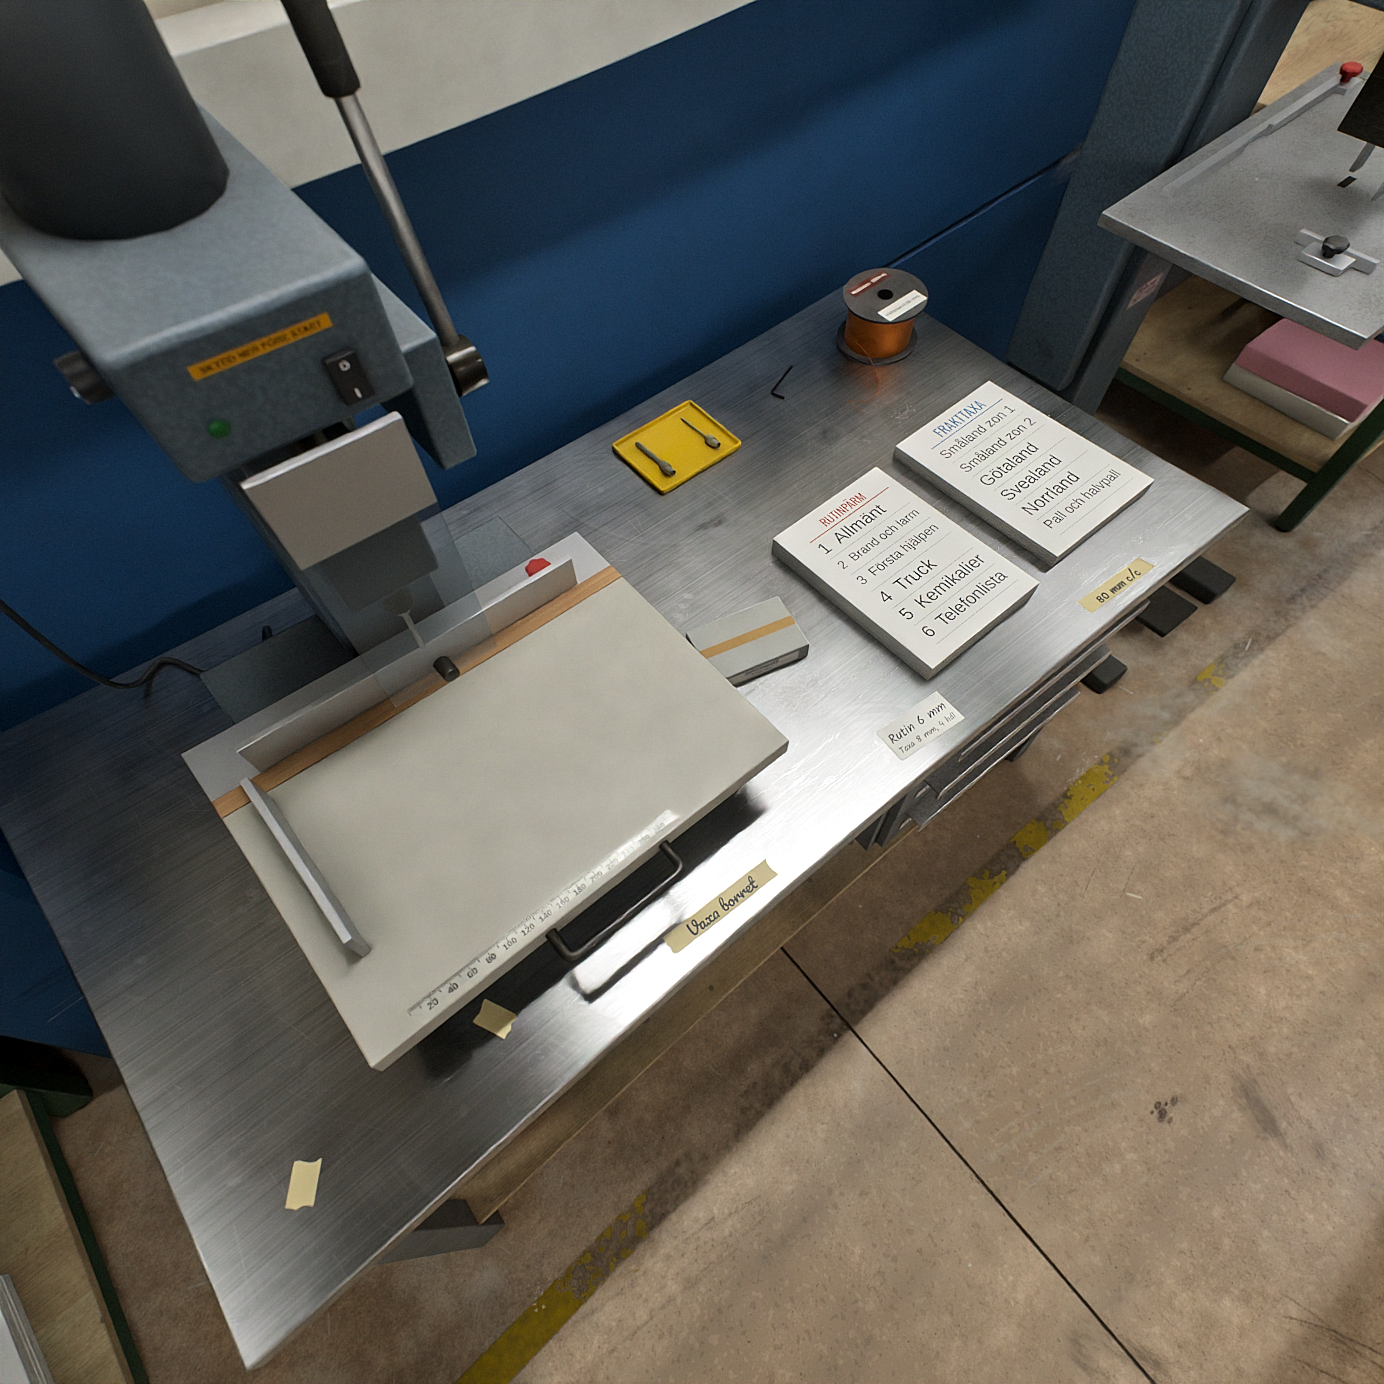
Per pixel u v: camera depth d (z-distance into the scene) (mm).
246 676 1008
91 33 507
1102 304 1637
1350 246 1290
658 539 1237
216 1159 836
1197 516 1248
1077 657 1252
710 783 899
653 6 1014
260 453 613
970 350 1444
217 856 989
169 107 556
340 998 791
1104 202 1529
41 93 510
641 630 1005
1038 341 1767
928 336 1465
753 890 960
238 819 883
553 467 1313
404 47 879
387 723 940
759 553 1222
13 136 525
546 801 890
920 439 1308
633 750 921
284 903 837
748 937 1527
